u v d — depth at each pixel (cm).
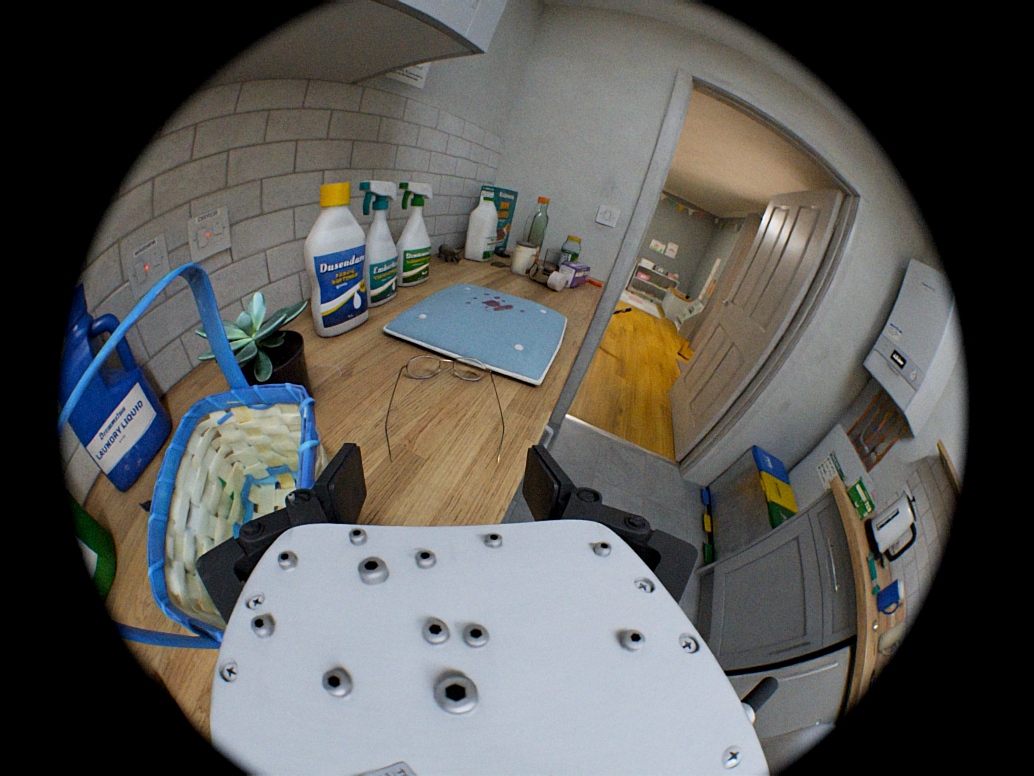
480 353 40.7
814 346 75.0
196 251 17.7
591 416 180.8
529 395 40.0
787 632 36.3
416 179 58.0
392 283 51.9
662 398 219.8
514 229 106.8
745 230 214.7
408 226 51.6
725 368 139.8
